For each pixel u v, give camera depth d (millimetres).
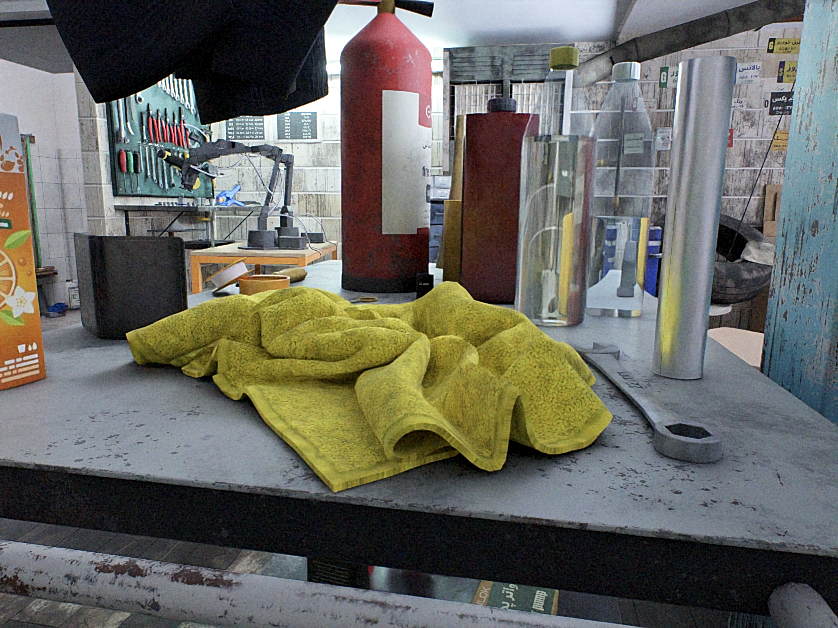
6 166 409
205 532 297
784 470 308
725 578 252
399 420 290
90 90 394
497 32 2790
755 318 2936
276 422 354
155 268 566
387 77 864
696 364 471
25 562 255
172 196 2996
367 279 922
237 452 320
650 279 2500
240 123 3329
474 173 799
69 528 1895
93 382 442
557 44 2682
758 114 2841
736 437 352
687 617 1522
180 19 384
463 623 221
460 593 1102
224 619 235
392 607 227
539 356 364
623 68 706
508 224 806
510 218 804
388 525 277
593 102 2968
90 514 309
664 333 475
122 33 384
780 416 390
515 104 803
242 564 1718
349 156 908
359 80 873
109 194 2582
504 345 434
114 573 247
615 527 252
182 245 563
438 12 2517
